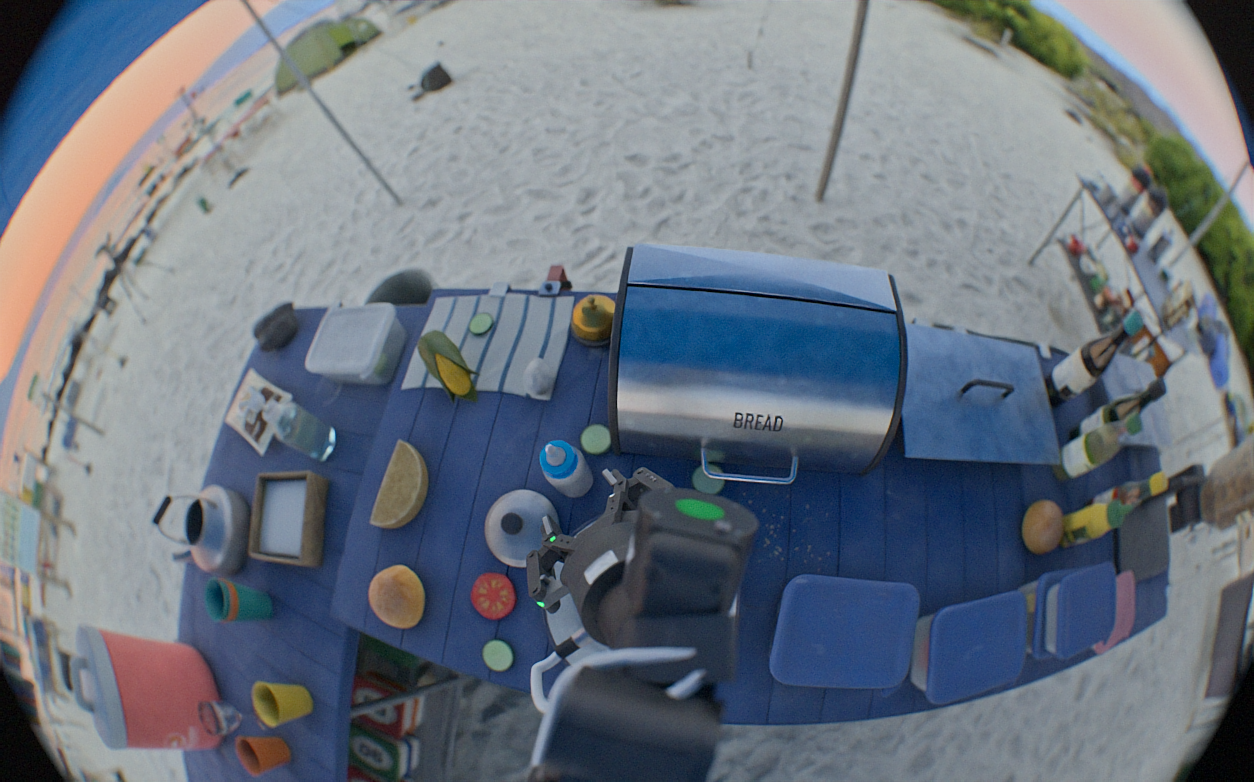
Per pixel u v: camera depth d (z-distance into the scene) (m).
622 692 0.128
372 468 0.607
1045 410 0.457
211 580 0.456
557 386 0.639
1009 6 4.208
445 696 0.948
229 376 2.000
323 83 5.137
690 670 0.136
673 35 3.501
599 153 2.421
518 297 0.724
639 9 4.193
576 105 2.791
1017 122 2.704
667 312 0.482
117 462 1.852
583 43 3.569
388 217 2.410
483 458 0.598
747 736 1.056
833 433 0.471
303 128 3.936
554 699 0.141
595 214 2.144
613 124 2.586
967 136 2.448
